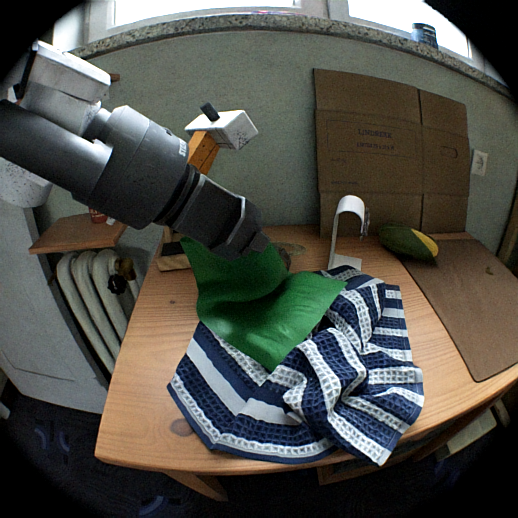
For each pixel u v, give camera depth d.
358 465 0.525
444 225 0.607
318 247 0.570
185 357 0.336
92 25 0.449
